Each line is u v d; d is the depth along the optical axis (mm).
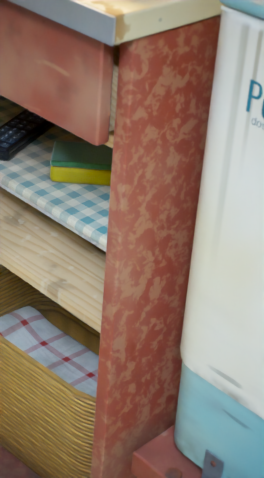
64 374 1690
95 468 1205
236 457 1093
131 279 1065
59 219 1172
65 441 1384
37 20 965
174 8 916
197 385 1099
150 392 1199
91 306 1151
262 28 862
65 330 1806
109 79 936
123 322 1090
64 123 990
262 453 1058
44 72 985
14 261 1221
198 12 944
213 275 1014
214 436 1108
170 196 1050
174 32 938
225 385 1059
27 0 942
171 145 1012
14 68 1019
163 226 1065
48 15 927
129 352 1126
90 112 954
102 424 1160
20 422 1460
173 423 1277
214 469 1124
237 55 891
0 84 1047
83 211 1170
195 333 1066
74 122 977
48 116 1005
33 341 1761
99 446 1182
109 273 1050
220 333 1036
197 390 1102
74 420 1340
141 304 1101
